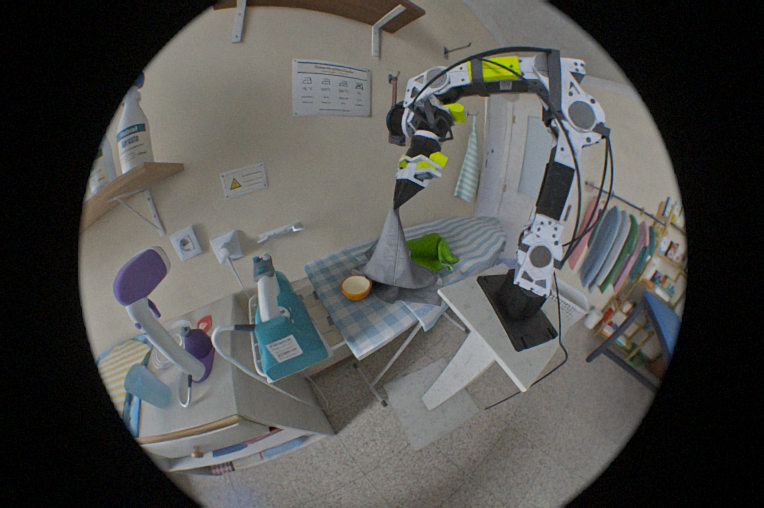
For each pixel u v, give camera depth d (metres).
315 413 0.603
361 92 0.391
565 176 0.137
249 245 0.423
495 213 1.760
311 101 0.333
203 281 0.353
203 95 0.152
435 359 1.058
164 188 0.189
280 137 0.344
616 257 0.528
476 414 0.687
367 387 0.903
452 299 0.338
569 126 0.102
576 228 0.127
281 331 0.175
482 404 0.733
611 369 0.495
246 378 0.270
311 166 0.441
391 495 0.347
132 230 0.144
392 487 0.386
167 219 0.223
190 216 0.271
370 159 0.544
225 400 0.175
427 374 0.957
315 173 0.459
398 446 0.588
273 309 0.191
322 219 0.546
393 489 0.376
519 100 0.998
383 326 0.331
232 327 0.147
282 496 0.256
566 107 0.088
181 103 0.122
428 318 0.350
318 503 0.273
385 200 0.668
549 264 0.199
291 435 0.384
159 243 0.221
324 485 0.370
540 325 0.241
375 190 0.619
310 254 0.575
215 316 0.338
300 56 0.234
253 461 0.339
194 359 0.188
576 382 0.603
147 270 0.116
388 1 0.137
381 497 0.337
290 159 0.393
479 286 0.368
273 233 0.457
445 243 0.515
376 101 0.436
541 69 0.078
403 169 0.303
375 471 0.466
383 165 0.586
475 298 0.336
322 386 0.886
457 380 0.468
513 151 1.266
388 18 0.208
